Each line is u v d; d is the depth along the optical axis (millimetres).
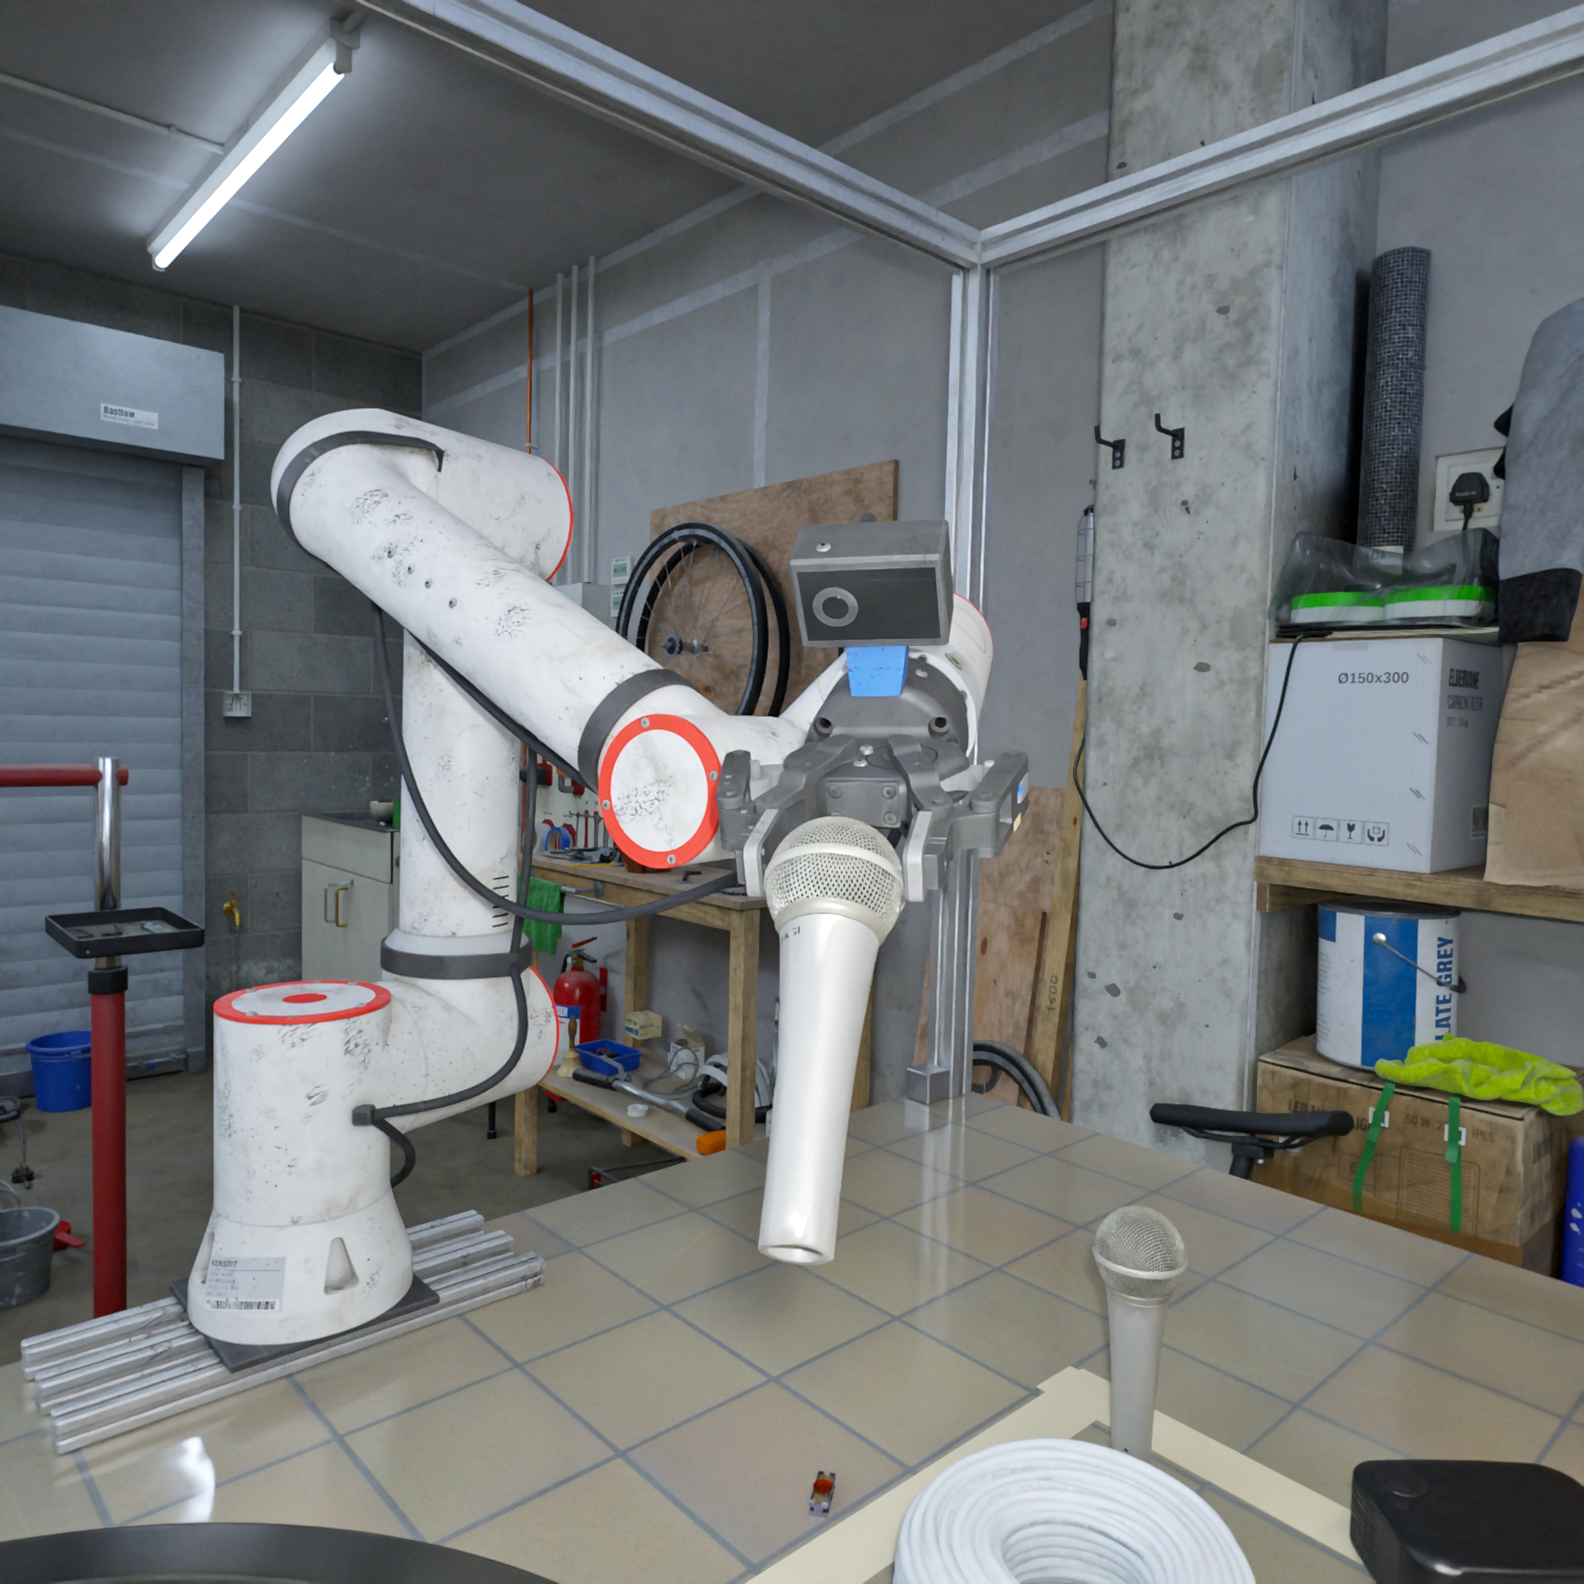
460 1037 867
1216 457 1727
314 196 3199
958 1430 720
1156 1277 651
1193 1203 1078
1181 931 1782
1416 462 1788
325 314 4145
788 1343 817
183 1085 3885
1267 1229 1026
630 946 3402
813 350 2872
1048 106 2341
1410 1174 1535
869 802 484
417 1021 844
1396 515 1782
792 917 407
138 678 3915
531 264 3640
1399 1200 1545
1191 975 1771
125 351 3606
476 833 886
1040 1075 2045
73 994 3808
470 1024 879
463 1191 3077
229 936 4197
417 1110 791
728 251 3115
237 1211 767
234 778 4175
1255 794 1689
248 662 4187
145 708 3926
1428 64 962
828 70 2520
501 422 4080
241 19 2388
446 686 872
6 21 2416
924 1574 522
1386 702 1561
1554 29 895
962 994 1381
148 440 3662
